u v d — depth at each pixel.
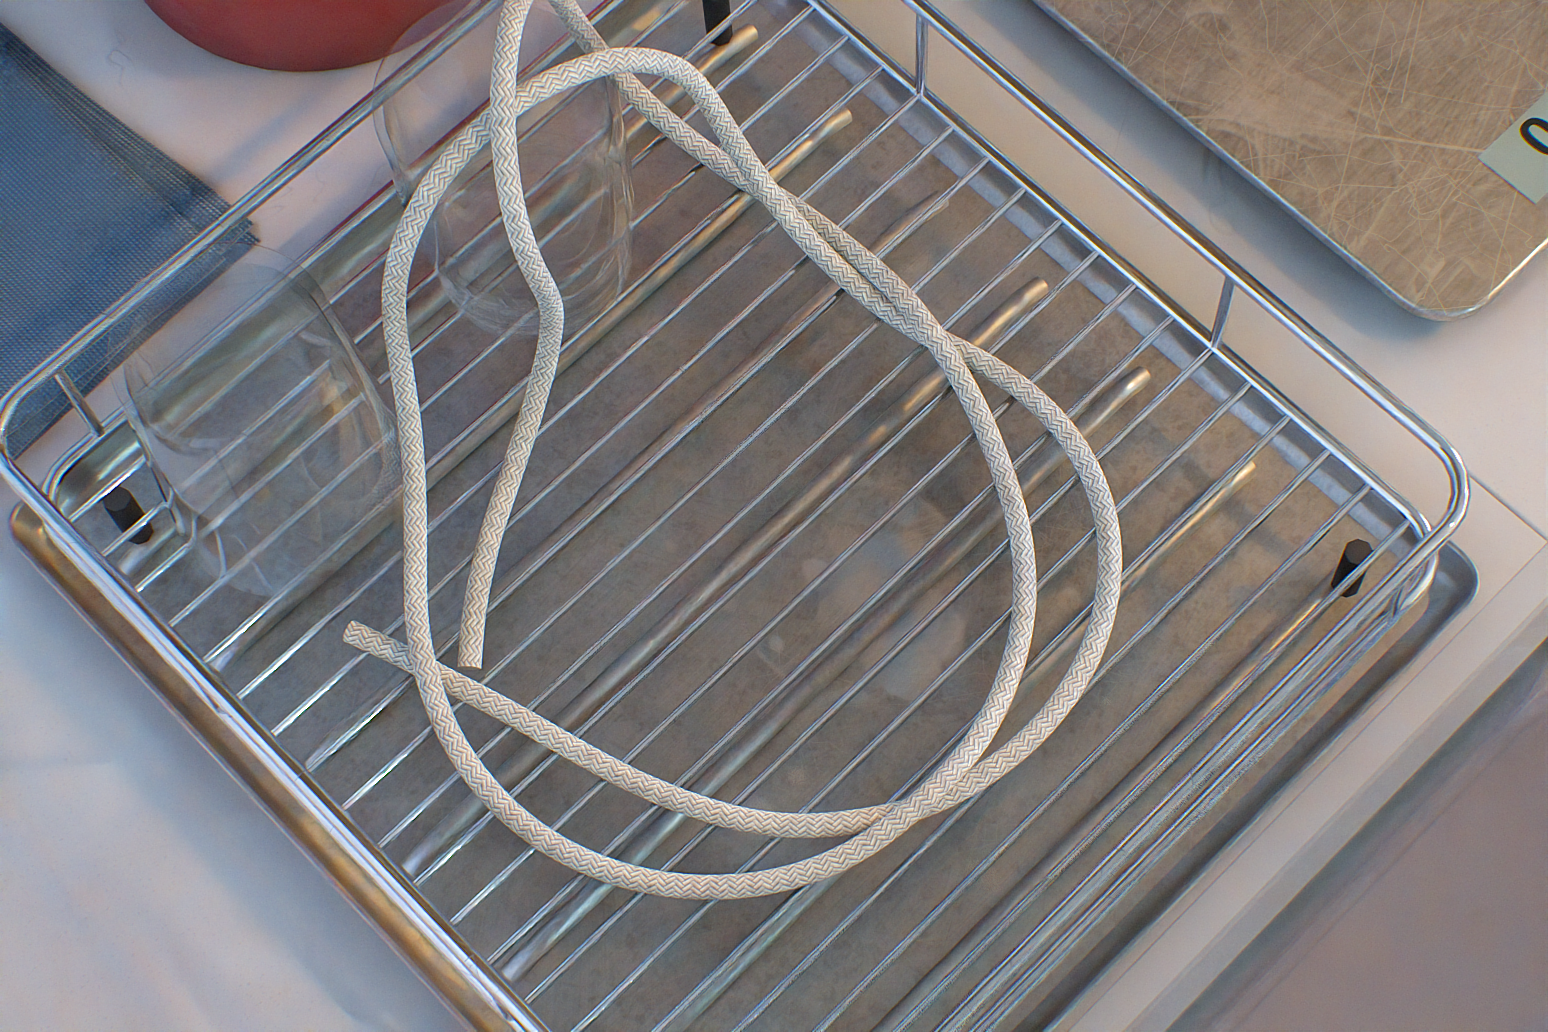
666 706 0.850
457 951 0.735
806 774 0.840
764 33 0.940
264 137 0.934
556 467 0.882
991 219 0.870
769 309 0.901
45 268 0.910
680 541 0.871
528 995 0.782
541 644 0.859
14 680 0.863
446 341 0.901
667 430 0.879
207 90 0.942
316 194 0.925
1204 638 0.852
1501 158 0.893
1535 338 0.889
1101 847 0.828
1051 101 0.929
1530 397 0.881
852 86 0.931
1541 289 0.895
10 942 0.832
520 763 0.838
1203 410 0.881
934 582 0.858
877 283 0.852
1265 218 0.909
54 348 0.898
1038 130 0.925
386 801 0.842
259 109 0.939
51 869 0.840
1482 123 0.899
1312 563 0.860
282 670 0.859
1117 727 0.805
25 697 0.861
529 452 0.834
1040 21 0.940
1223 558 0.824
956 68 0.935
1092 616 0.813
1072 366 0.889
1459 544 0.863
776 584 0.864
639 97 0.863
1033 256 0.904
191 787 0.848
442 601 0.866
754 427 0.885
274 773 0.809
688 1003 0.779
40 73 0.940
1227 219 0.909
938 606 0.821
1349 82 0.906
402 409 0.814
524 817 0.794
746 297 0.903
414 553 0.819
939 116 0.885
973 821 0.833
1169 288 0.900
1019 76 0.933
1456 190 0.890
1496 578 0.858
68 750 0.854
